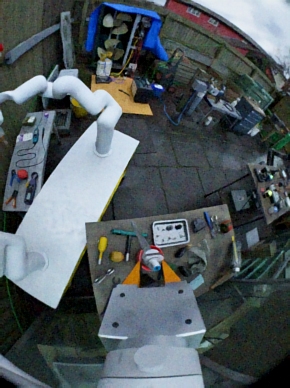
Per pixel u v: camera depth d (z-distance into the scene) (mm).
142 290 138
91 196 815
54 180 793
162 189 1696
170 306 106
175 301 112
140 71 2954
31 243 613
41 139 1027
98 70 2080
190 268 641
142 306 112
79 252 671
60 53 2050
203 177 1953
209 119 2423
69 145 1629
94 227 630
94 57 2198
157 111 2323
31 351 376
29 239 618
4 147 924
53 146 1569
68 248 663
